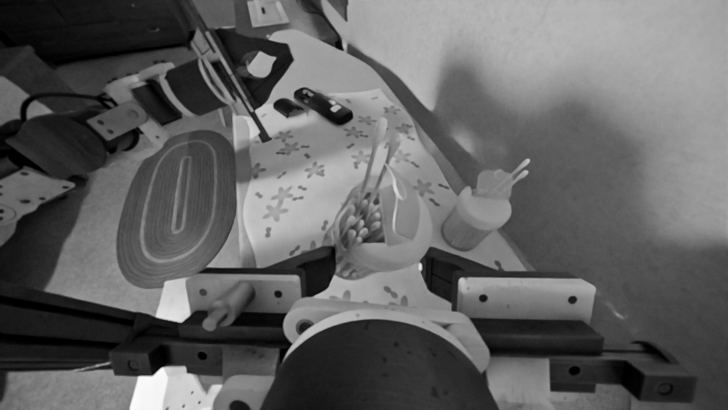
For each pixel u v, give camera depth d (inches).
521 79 13.16
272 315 3.24
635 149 9.46
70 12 84.93
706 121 7.62
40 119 9.12
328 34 41.48
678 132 8.26
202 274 3.43
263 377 2.40
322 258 5.24
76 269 46.98
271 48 10.45
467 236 11.26
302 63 25.20
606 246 11.42
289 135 18.03
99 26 90.11
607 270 11.67
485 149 17.18
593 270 12.31
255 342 3.02
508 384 2.39
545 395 2.27
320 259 5.20
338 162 16.31
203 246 49.67
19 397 35.20
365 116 19.47
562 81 11.27
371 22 29.28
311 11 48.83
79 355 10.09
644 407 11.73
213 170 62.73
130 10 89.65
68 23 86.86
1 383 36.24
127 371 2.92
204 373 3.18
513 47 13.09
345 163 16.25
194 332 3.08
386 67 28.80
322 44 28.12
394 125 18.74
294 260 5.04
